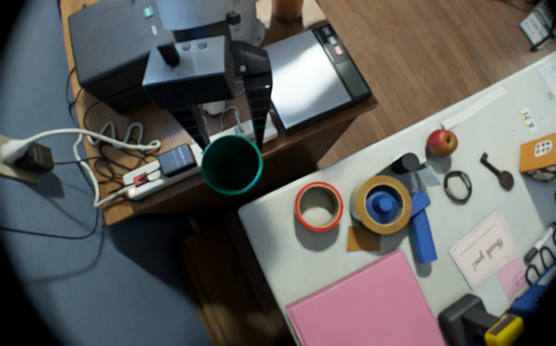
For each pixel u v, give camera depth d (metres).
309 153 0.872
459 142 0.579
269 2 0.643
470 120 0.594
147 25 0.441
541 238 0.518
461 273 0.507
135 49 0.428
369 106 0.581
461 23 1.579
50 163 0.404
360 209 0.483
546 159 0.492
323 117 0.547
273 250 0.508
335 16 1.540
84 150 0.586
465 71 1.485
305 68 0.552
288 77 0.545
